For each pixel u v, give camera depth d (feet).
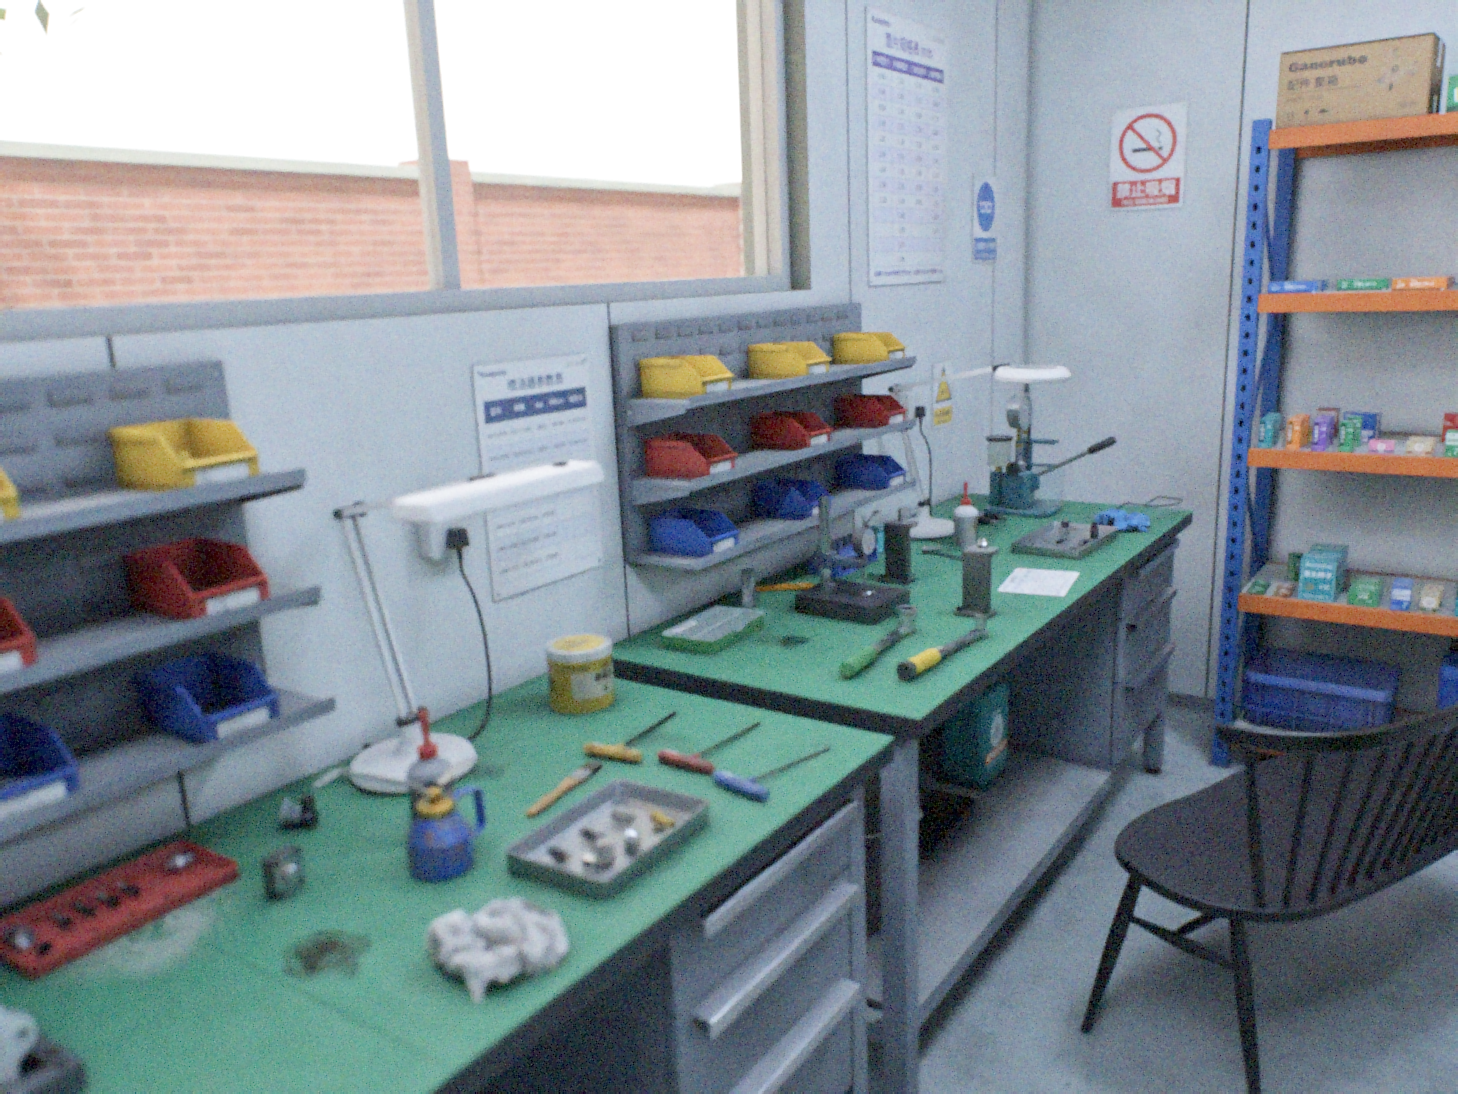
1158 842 7.521
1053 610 8.071
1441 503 11.405
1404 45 9.594
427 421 6.253
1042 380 9.390
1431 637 11.710
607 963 4.178
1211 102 11.794
